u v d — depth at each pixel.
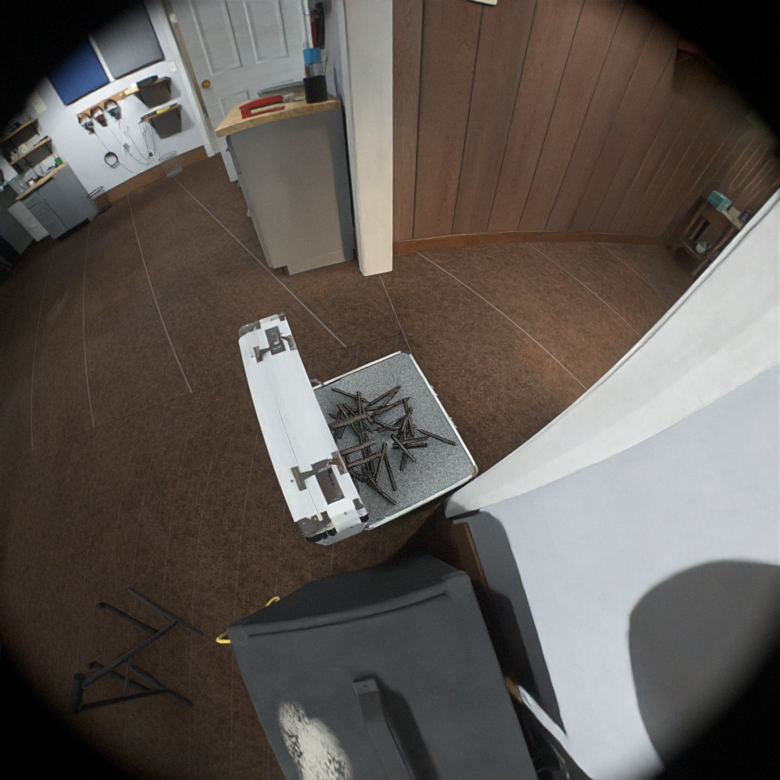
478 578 0.697
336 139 0.832
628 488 0.193
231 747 0.499
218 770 0.444
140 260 1.592
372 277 1.354
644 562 0.171
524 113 0.794
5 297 1.756
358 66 0.521
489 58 0.585
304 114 0.707
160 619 0.703
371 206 1.024
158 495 0.917
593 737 0.204
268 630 0.309
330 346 1.189
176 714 0.531
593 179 1.121
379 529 0.899
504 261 1.422
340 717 0.250
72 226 2.046
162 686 0.568
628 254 1.568
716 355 0.093
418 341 1.194
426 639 0.308
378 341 1.196
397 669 0.288
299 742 0.226
